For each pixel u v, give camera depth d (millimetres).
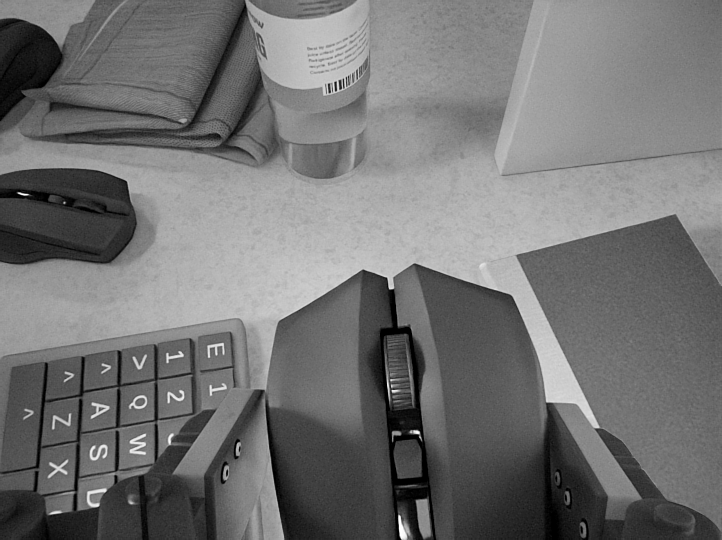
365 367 118
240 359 320
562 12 289
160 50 424
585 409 271
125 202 362
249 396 121
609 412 270
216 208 389
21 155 413
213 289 360
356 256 369
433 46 460
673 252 310
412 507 104
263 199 392
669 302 296
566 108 349
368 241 374
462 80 442
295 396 118
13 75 421
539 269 307
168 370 313
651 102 355
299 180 399
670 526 79
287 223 382
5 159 412
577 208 384
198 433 113
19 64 423
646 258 309
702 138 392
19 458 292
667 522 79
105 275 365
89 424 300
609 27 301
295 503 108
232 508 104
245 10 454
